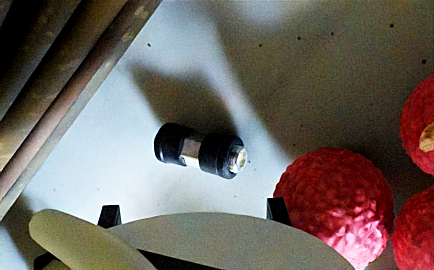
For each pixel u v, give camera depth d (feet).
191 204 0.673
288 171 0.490
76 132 0.731
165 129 0.595
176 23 0.570
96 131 0.708
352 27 0.474
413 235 0.420
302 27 0.498
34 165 0.592
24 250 0.937
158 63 0.606
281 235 0.312
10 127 0.433
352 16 0.470
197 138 0.581
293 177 0.471
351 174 0.453
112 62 0.483
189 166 0.647
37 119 0.432
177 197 0.681
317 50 0.500
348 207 0.434
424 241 0.409
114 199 0.748
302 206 0.446
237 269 0.270
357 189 0.443
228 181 0.625
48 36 0.347
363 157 0.487
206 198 0.655
